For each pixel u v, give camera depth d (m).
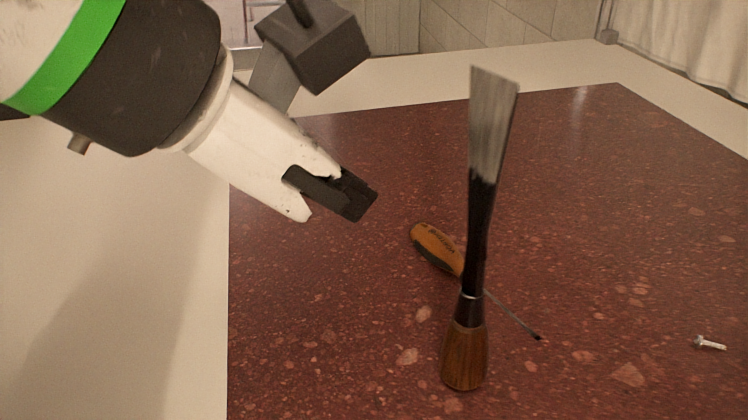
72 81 0.237
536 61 1.088
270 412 0.417
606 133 0.806
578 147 0.771
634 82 0.979
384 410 0.417
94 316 0.512
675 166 0.719
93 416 0.420
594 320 0.490
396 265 0.562
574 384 0.432
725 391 0.423
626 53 1.115
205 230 0.625
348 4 3.394
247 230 0.620
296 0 0.305
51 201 0.687
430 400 0.423
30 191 0.709
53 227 0.638
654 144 0.773
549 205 0.648
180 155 0.784
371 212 0.645
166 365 0.461
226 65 0.297
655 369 0.443
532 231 0.605
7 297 0.537
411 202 0.661
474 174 0.334
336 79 0.326
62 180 0.731
